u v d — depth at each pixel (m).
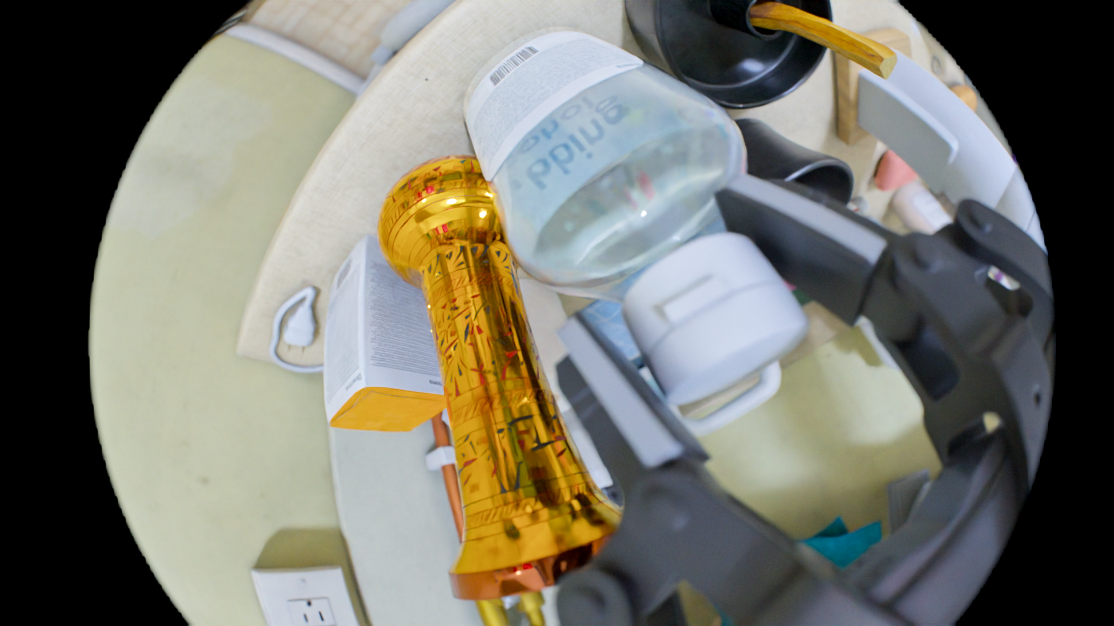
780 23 0.091
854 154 0.247
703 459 0.060
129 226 0.115
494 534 0.084
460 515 0.295
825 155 0.147
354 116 0.126
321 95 0.495
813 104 0.187
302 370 0.271
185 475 0.135
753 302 0.054
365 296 0.163
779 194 0.055
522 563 0.073
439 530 0.294
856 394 0.470
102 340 0.077
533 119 0.085
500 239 0.149
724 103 0.149
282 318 0.215
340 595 0.169
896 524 0.301
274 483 0.203
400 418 0.180
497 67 0.114
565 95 0.081
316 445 0.255
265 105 0.344
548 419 0.110
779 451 0.524
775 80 0.149
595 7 0.112
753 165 0.173
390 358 0.156
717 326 0.055
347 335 0.160
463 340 0.119
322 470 0.247
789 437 0.520
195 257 0.206
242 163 0.287
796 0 0.099
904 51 0.106
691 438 0.057
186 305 0.187
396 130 0.141
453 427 0.111
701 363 0.056
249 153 0.301
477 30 0.110
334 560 0.207
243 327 0.205
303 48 0.468
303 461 0.236
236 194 0.271
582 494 0.096
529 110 0.088
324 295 0.216
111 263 0.091
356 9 0.455
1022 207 0.055
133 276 0.127
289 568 0.171
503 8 0.103
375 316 0.162
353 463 0.264
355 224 0.180
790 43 0.131
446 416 0.253
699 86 0.155
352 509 0.238
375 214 0.180
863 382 0.467
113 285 0.097
